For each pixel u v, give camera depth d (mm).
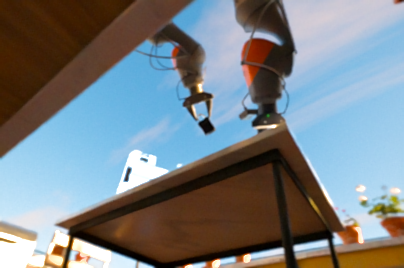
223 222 867
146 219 866
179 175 652
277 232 922
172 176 658
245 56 651
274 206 769
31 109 311
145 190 716
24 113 316
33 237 1779
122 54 251
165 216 843
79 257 2664
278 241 972
